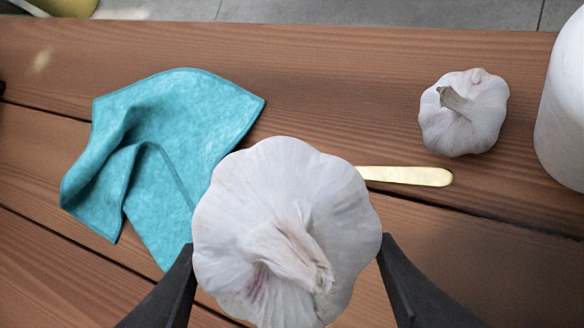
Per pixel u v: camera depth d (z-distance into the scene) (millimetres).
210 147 381
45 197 497
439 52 311
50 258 467
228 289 93
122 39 497
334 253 91
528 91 276
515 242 260
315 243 83
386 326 284
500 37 293
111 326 401
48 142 520
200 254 99
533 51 280
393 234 296
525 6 1059
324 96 349
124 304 400
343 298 97
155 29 472
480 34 300
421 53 317
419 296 92
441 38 313
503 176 272
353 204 95
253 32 402
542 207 258
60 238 468
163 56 455
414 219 292
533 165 265
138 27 488
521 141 271
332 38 358
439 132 259
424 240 285
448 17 1148
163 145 421
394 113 316
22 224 506
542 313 245
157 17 1740
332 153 333
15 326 469
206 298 358
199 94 411
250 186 93
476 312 261
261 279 88
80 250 447
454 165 287
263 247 84
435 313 87
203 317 355
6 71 611
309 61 364
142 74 465
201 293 361
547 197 258
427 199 292
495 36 294
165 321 89
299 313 93
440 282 275
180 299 96
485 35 298
